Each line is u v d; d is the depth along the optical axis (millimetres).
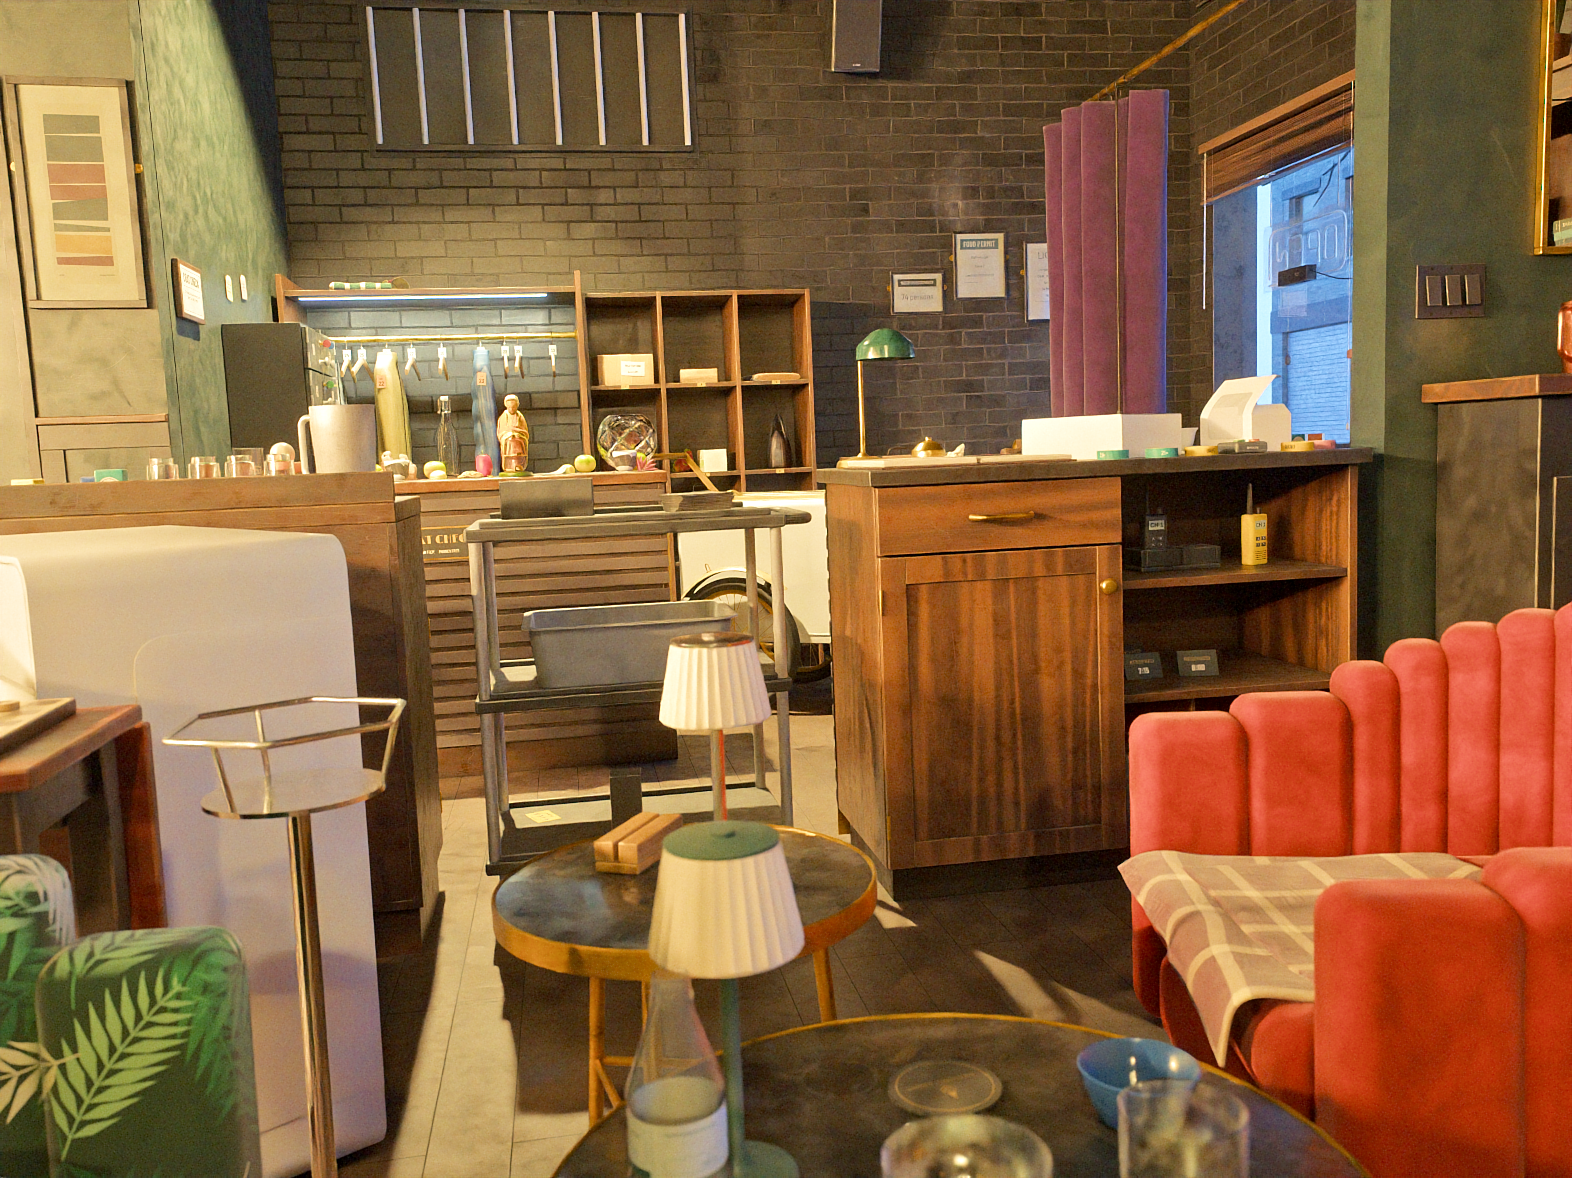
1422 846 1639
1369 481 2917
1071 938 2522
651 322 5870
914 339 6138
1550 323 2900
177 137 4027
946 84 6051
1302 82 5341
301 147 5592
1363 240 2892
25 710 1297
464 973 2477
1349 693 1642
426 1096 2006
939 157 6077
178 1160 1010
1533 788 1572
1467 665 1598
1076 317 4447
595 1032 1473
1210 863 1569
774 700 4746
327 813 1738
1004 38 6078
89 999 993
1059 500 2667
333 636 1730
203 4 4461
